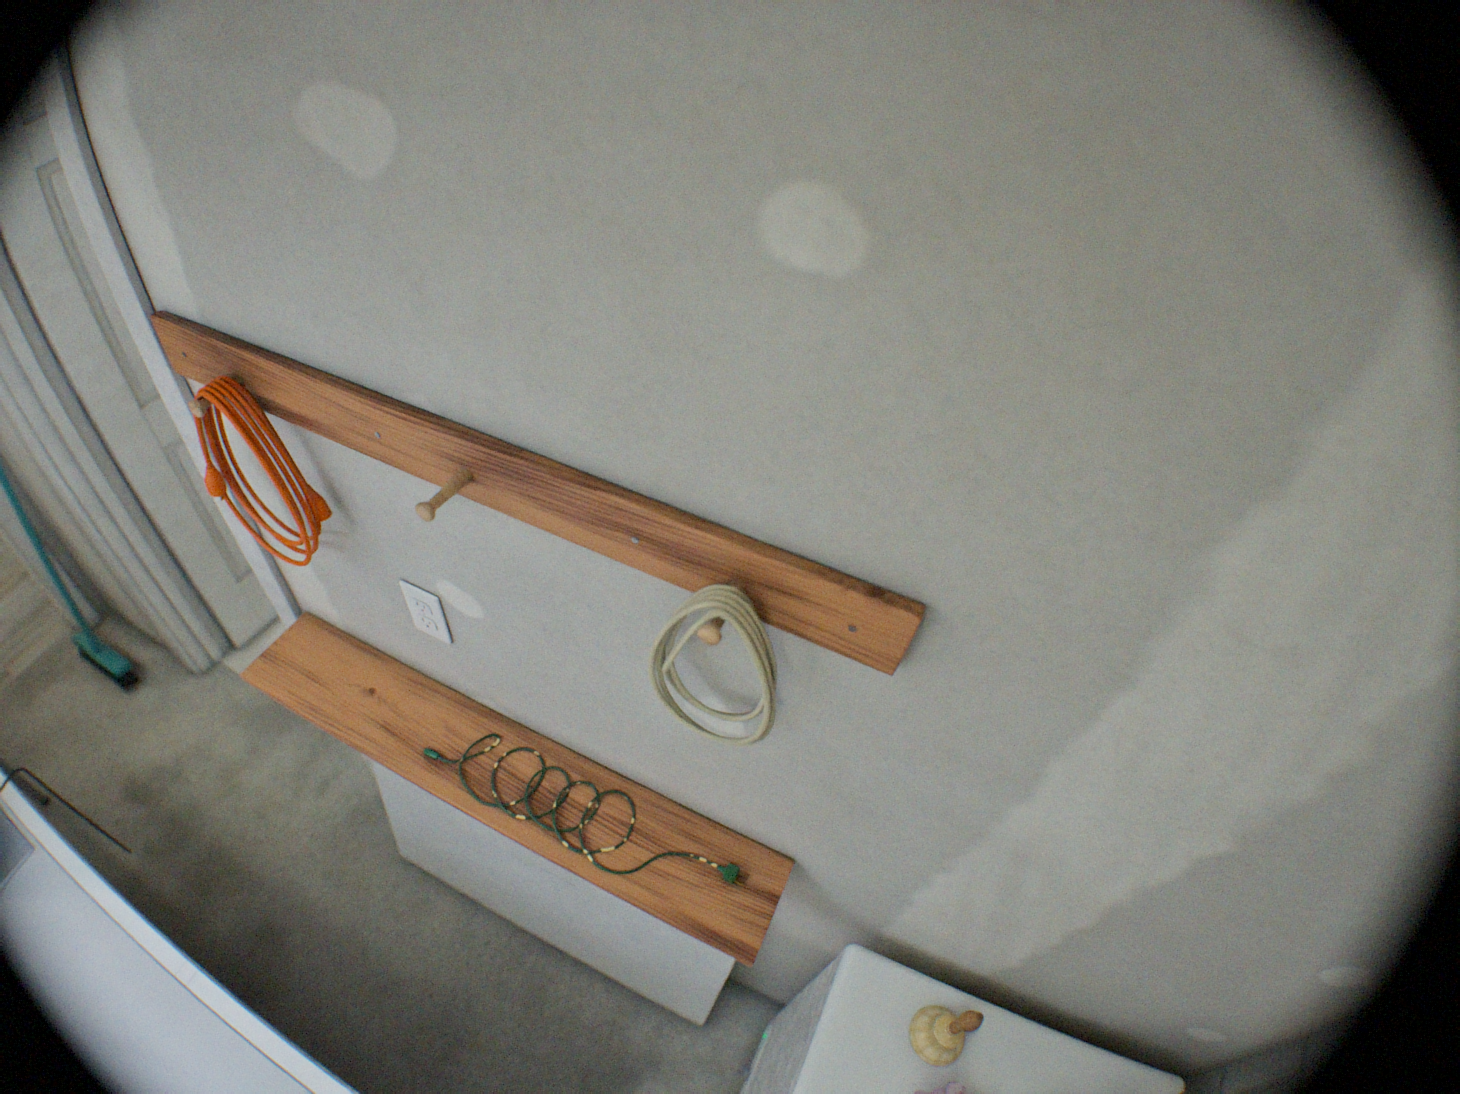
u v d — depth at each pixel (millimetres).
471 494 750
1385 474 363
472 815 1055
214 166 620
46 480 1657
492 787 1080
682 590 731
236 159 602
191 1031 859
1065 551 500
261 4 480
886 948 1139
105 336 1491
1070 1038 948
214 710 2082
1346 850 557
